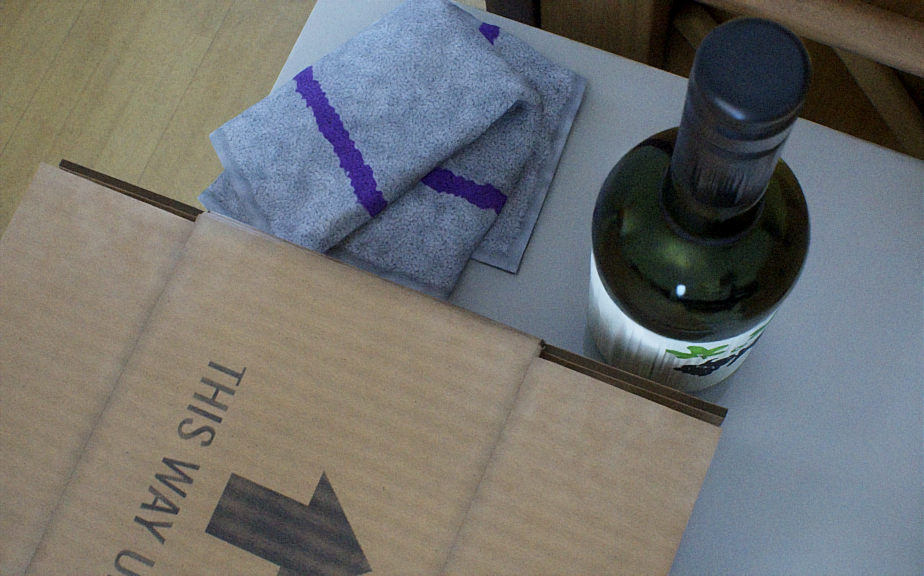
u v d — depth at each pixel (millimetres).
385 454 419
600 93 626
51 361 440
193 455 425
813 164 604
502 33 627
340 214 582
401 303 434
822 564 547
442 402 422
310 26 654
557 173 615
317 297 438
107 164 1463
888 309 579
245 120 619
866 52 616
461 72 595
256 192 601
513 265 599
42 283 450
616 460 411
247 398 430
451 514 411
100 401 434
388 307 434
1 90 1509
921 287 580
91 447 430
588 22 703
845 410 566
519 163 600
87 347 441
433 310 433
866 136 808
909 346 572
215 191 613
